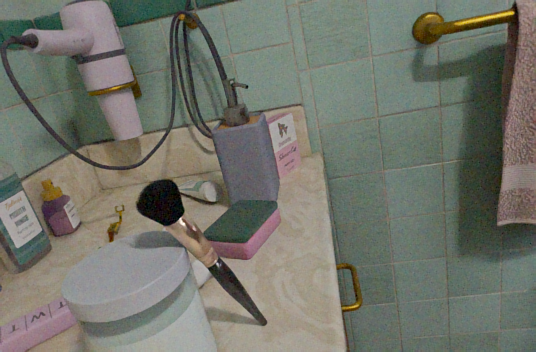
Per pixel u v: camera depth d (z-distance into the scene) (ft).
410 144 2.404
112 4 2.210
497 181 2.449
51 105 2.376
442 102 2.283
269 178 1.840
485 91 2.237
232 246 1.490
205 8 2.193
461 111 2.294
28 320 1.301
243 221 1.572
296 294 1.251
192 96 2.402
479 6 2.065
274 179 1.899
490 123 2.308
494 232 2.595
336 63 2.251
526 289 2.753
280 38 2.218
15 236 1.737
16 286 1.682
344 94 2.316
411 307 2.905
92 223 2.163
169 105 2.437
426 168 2.457
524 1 1.818
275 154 2.130
